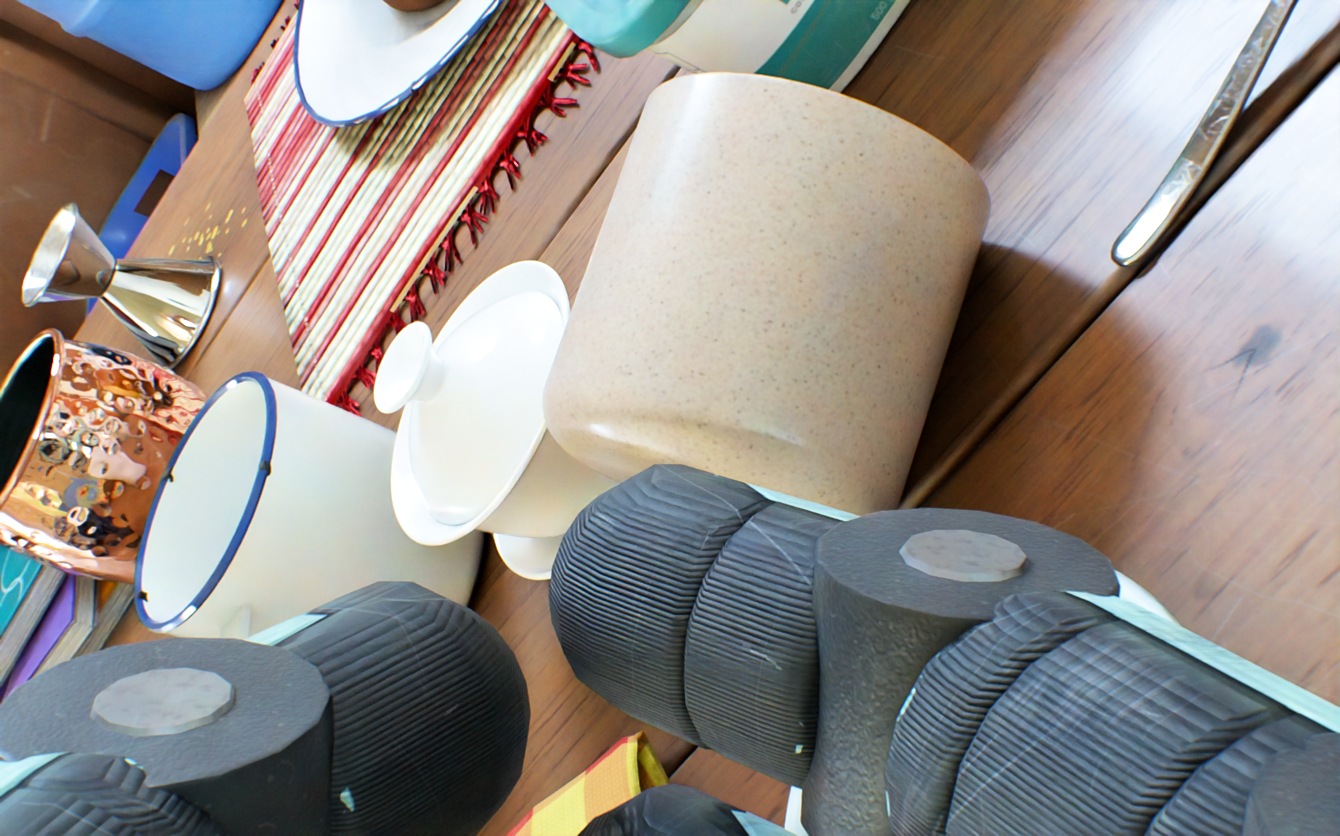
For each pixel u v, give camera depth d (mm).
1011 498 332
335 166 723
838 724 112
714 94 329
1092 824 90
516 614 468
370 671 130
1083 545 118
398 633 135
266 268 757
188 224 887
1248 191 314
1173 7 349
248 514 443
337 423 475
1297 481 282
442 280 592
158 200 3312
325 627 135
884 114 322
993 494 337
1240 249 310
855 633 109
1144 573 300
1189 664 97
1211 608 286
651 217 328
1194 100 334
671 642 121
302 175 754
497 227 575
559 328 409
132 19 2611
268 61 868
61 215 796
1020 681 99
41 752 113
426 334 406
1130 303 327
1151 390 314
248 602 452
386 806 126
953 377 359
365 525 463
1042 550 116
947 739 101
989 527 121
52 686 122
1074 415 327
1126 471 312
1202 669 97
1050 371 337
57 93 3106
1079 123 358
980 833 97
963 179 332
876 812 111
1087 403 326
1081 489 319
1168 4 351
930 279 328
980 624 105
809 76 428
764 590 117
